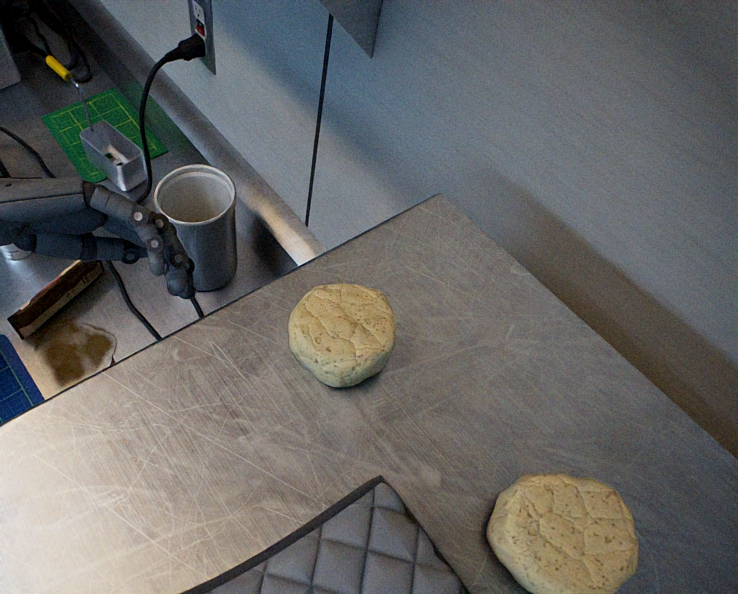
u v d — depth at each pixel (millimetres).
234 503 303
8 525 300
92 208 374
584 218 432
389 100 552
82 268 878
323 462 312
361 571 259
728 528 292
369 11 496
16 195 342
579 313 482
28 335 876
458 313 357
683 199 363
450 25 449
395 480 307
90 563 290
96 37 1126
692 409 434
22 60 1205
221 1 730
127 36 1071
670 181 365
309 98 669
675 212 372
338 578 258
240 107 833
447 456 313
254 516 299
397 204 624
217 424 324
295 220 846
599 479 305
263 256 932
